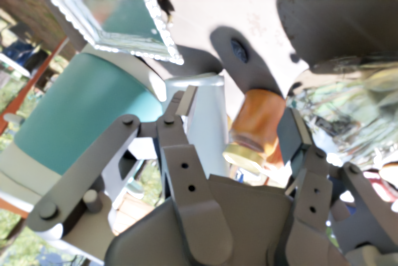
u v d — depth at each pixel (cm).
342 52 15.8
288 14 15.4
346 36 14.4
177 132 8.5
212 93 27.1
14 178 26.6
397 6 11.6
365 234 6.8
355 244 7.1
